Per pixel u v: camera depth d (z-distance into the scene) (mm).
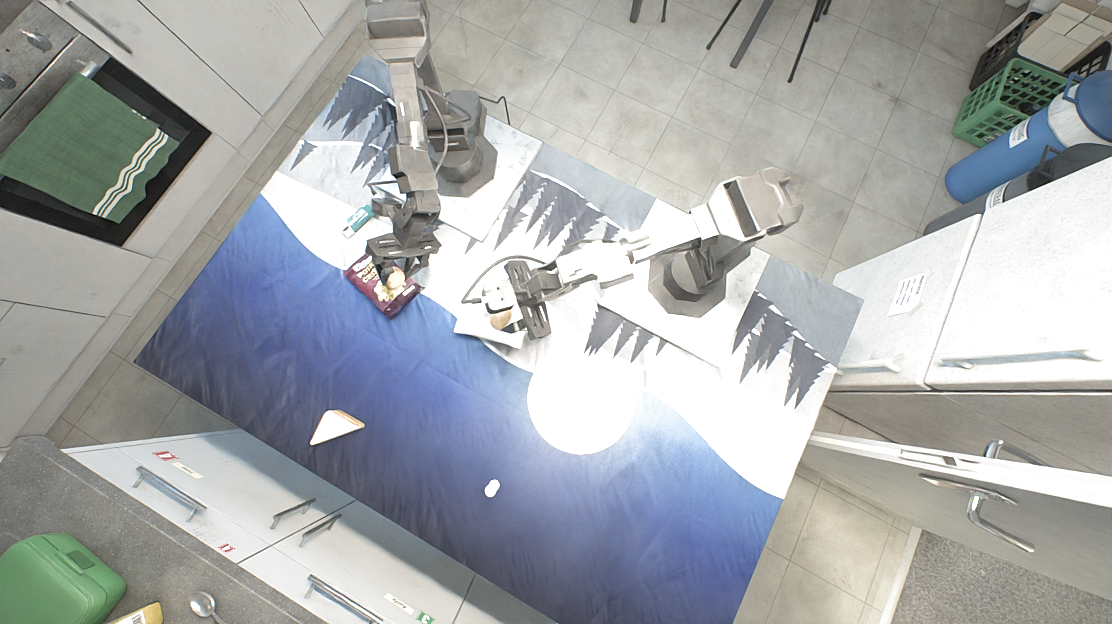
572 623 893
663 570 914
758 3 2155
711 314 1013
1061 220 945
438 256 1057
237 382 992
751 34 1879
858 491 1508
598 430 973
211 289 1038
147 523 806
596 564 916
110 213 1442
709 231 599
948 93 2052
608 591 905
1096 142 1429
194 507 920
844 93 2049
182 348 1008
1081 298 822
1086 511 576
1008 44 1912
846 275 1725
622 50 2094
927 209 1927
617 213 1083
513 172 1087
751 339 1018
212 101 1621
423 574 1190
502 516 935
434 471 953
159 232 1677
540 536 927
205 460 1163
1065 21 1840
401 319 1024
